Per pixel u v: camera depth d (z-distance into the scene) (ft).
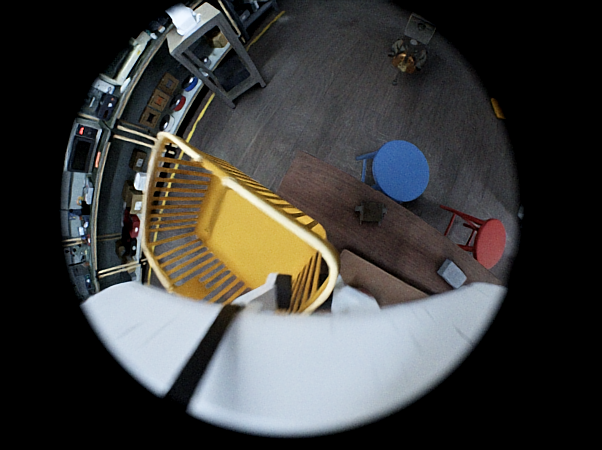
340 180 1.258
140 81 3.406
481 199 2.597
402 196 1.958
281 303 0.273
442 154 2.910
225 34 2.654
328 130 3.606
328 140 3.613
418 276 1.093
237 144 4.179
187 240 4.684
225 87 3.522
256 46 4.069
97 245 4.326
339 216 1.264
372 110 3.329
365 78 3.314
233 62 3.331
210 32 4.029
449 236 2.894
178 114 4.178
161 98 4.089
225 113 4.294
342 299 0.238
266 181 3.983
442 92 2.755
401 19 2.764
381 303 1.160
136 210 4.398
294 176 1.345
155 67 3.537
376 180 2.058
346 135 3.509
